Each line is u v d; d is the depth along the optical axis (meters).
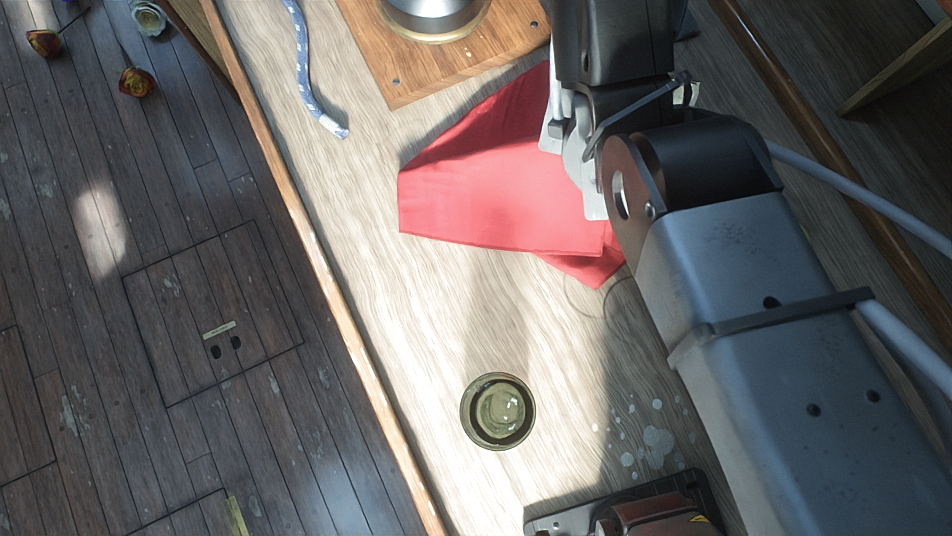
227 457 1.388
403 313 0.602
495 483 0.560
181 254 1.517
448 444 0.569
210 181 1.571
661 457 0.569
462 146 0.644
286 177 0.620
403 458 0.548
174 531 1.344
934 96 0.680
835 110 0.670
